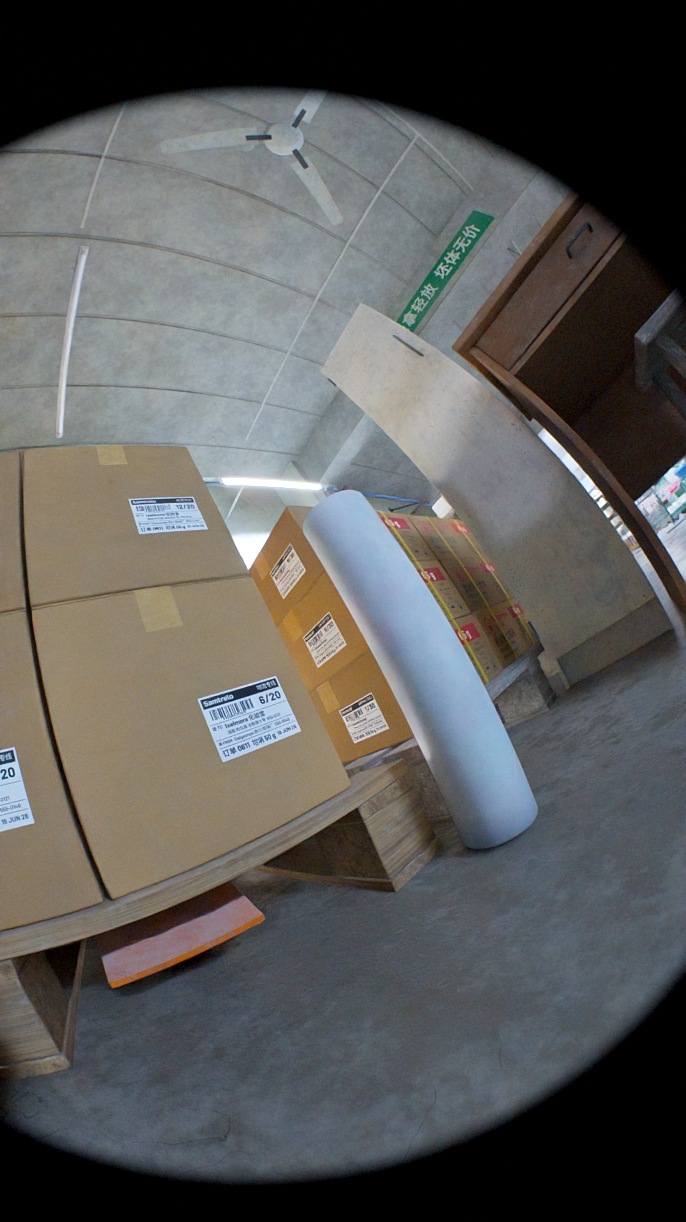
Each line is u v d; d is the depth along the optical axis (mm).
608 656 572
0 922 188
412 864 328
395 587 361
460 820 308
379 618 367
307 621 705
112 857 257
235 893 316
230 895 313
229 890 322
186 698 360
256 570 825
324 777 374
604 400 599
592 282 258
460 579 852
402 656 350
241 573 474
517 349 457
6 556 351
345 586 401
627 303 283
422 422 831
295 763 369
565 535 595
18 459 426
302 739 387
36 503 400
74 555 387
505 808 275
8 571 344
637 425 539
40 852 234
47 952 367
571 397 590
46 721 299
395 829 346
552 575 643
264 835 321
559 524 601
